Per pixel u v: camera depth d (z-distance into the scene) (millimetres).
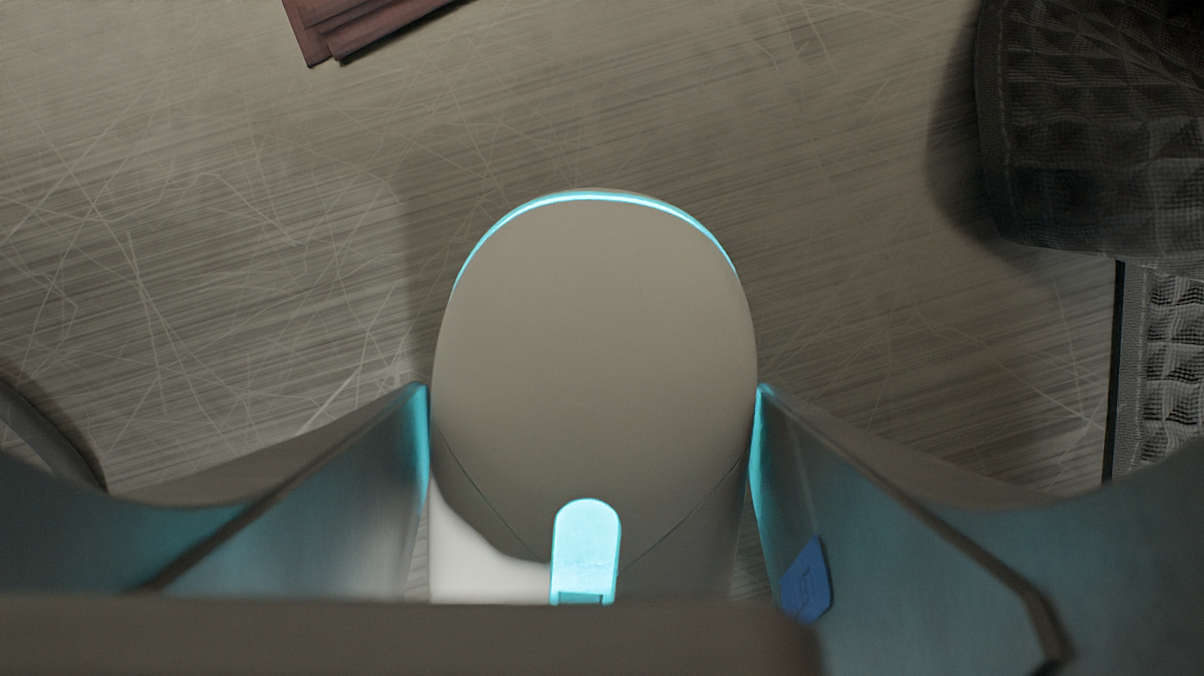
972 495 81
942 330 192
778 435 128
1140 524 50
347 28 188
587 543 133
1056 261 193
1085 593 56
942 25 193
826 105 192
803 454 116
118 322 189
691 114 192
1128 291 190
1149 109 167
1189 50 190
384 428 120
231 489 83
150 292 190
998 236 192
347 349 190
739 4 192
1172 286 190
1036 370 192
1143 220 167
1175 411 190
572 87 191
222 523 74
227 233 190
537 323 127
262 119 190
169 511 65
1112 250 174
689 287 130
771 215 192
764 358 191
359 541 111
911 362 192
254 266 190
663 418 128
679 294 129
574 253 130
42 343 189
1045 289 193
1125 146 166
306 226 190
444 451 136
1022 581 64
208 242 190
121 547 59
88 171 190
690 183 192
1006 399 192
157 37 190
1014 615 63
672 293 129
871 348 192
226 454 190
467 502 134
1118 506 52
